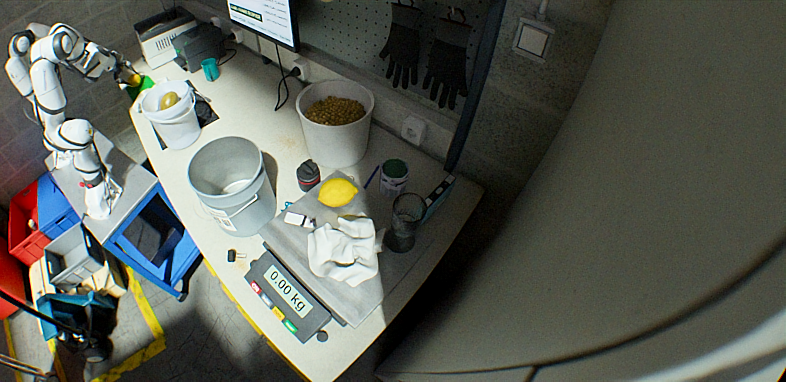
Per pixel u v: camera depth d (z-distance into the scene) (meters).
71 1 1.274
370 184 0.883
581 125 0.357
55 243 1.080
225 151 0.774
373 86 0.979
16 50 0.666
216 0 1.594
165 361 0.938
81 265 1.044
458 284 0.783
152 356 0.939
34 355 0.582
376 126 1.089
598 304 0.088
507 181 0.799
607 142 0.208
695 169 0.061
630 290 0.070
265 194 0.715
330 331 0.541
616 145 0.180
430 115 0.860
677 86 0.098
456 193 0.843
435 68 0.706
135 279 1.288
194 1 1.894
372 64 0.951
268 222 0.705
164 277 1.162
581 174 0.251
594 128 0.276
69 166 1.023
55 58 0.652
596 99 0.319
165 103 0.955
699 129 0.065
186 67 1.424
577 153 0.311
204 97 1.222
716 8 0.057
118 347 0.913
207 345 1.068
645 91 0.150
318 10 1.004
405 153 0.981
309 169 0.822
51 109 0.638
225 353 1.050
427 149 0.992
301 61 1.146
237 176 0.849
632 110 0.169
